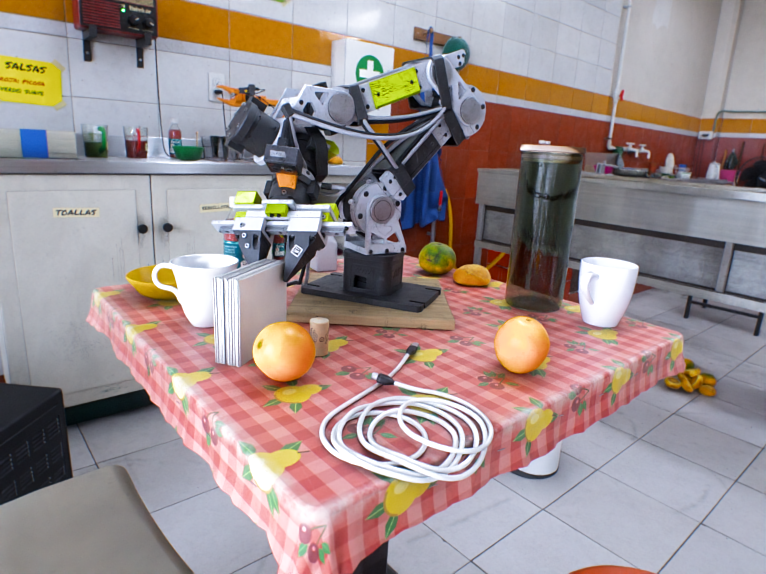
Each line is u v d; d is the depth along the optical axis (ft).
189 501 4.791
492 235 9.257
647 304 12.393
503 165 11.758
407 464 1.382
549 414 1.833
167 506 4.714
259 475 1.380
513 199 8.663
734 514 5.008
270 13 7.461
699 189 6.478
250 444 1.469
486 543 4.486
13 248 4.970
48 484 4.339
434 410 1.702
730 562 4.386
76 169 5.147
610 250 7.629
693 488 5.393
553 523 4.774
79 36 6.024
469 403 1.752
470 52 10.270
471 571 4.171
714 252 6.574
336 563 1.247
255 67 7.503
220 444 1.567
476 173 11.215
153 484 4.993
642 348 2.404
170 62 6.744
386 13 8.763
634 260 7.376
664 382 7.865
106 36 6.203
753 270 6.267
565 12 11.984
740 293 6.405
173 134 6.527
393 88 2.505
